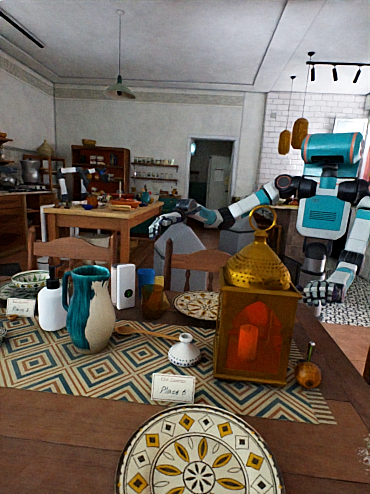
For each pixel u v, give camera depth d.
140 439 0.444
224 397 0.567
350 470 0.437
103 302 0.660
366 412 0.555
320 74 4.422
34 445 0.444
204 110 5.475
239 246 3.439
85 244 1.224
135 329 0.802
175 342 0.750
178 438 0.463
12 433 0.462
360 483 0.418
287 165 5.564
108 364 0.644
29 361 0.637
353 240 1.206
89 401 0.538
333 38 3.362
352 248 1.204
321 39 3.401
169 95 5.466
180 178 5.787
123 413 0.515
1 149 4.371
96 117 5.667
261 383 0.596
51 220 2.724
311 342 0.655
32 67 4.852
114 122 5.659
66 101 5.649
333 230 1.322
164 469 0.412
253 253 0.586
